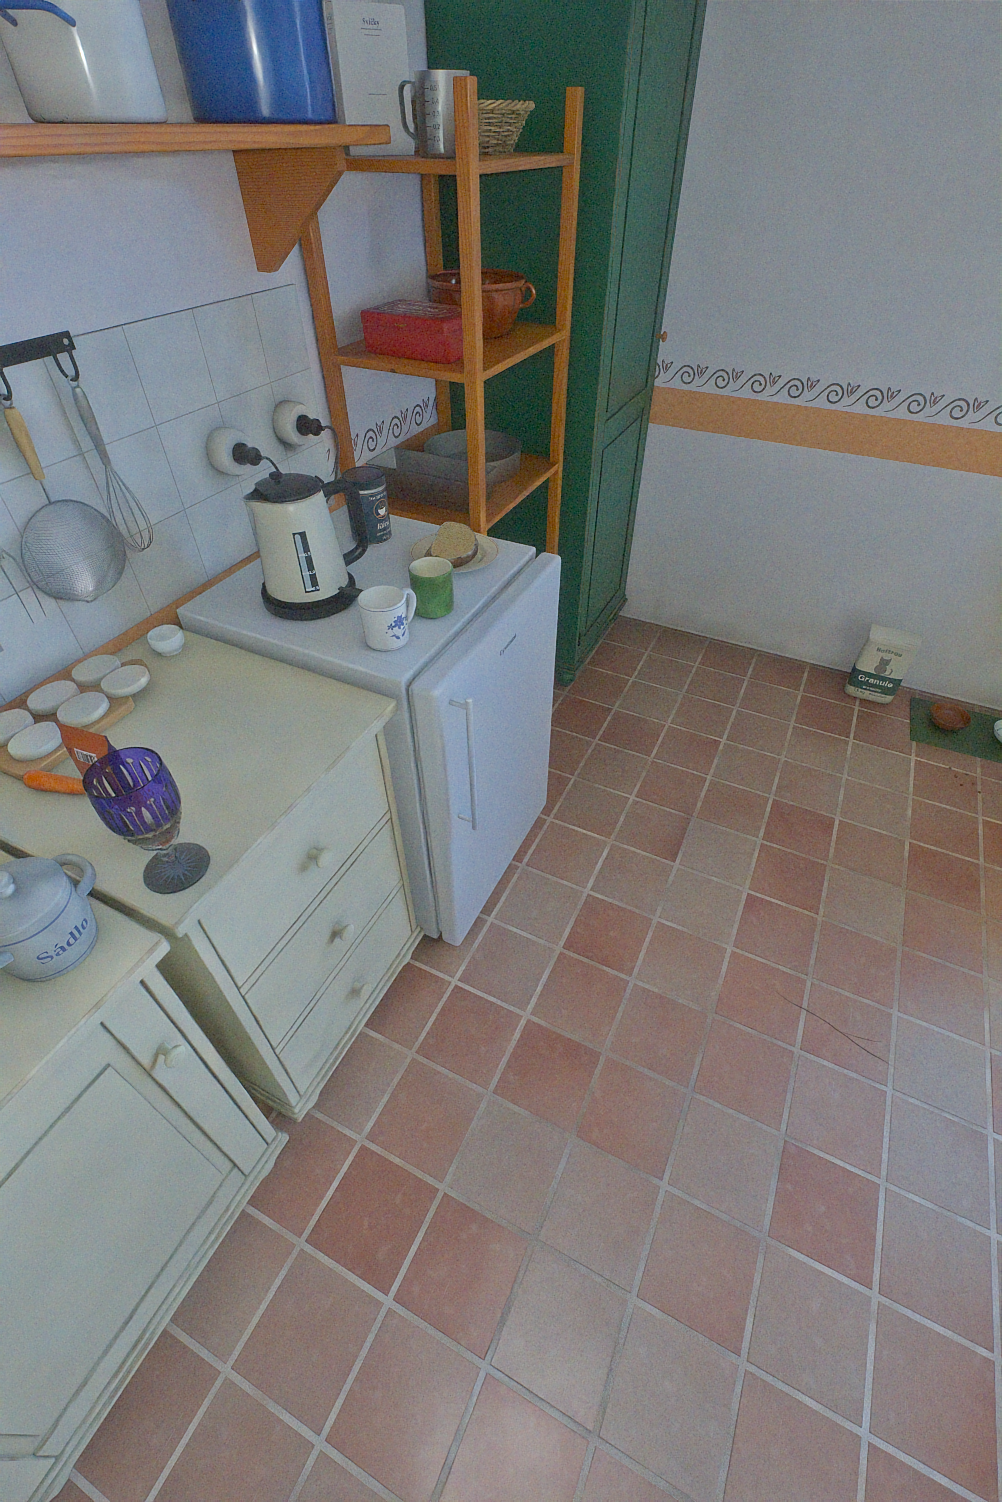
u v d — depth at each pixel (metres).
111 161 0.986
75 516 1.040
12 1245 0.766
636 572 2.703
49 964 0.733
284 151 1.110
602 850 1.934
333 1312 1.182
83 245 0.987
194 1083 0.985
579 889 1.837
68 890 0.738
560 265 1.559
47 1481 0.952
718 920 1.766
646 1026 1.559
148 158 1.031
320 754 1.029
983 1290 1.209
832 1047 1.525
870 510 2.191
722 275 1.975
